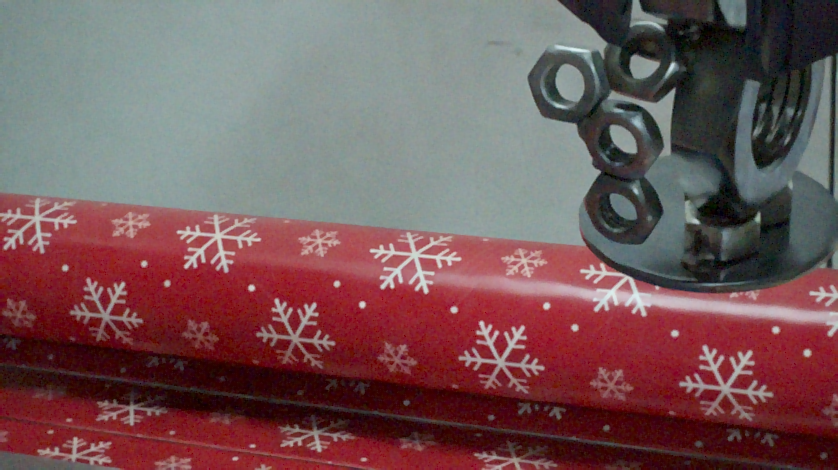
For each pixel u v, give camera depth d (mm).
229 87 1031
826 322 748
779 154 501
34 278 877
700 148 472
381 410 875
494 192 992
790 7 426
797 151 508
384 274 818
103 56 1054
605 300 781
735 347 758
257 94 1026
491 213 997
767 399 757
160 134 1058
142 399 903
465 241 824
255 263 840
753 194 489
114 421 882
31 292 879
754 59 448
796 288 761
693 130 473
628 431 835
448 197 1004
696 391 767
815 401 749
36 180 1101
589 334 780
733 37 468
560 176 975
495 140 982
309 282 828
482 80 973
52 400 907
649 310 773
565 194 977
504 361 796
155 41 1038
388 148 1007
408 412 871
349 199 1027
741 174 479
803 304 755
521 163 981
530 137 974
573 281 790
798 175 536
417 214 1014
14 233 887
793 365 749
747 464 810
